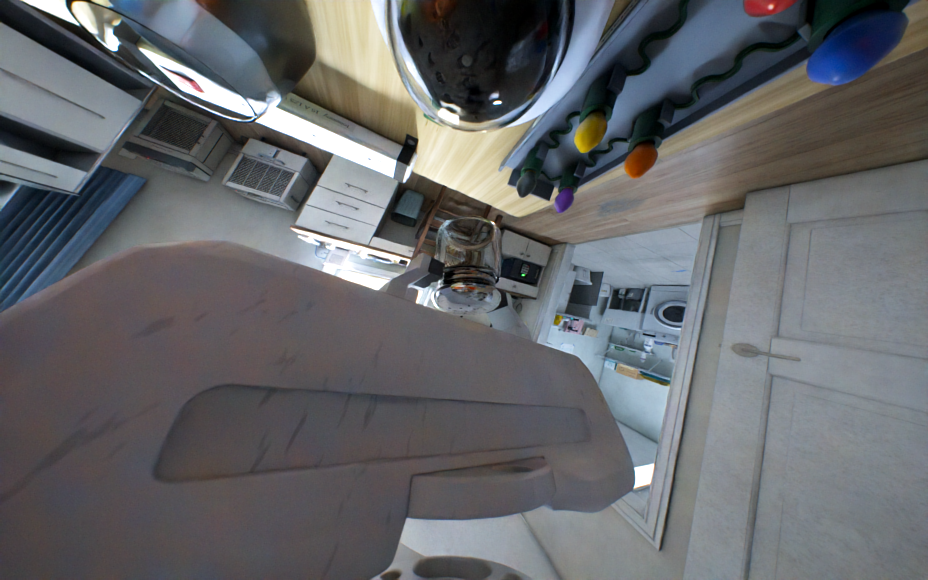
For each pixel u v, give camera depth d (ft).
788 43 0.404
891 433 1.888
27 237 3.700
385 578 0.209
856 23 0.286
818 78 0.316
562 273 6.807
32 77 2.623
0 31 2.417
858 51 0.282
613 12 0.430
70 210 3.889
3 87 2.508
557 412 0.322
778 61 0.439
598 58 0.498
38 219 3.736
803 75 0.461
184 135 4.209
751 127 2.333
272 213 5.380
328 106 0.840
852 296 2.270
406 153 0.965
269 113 0.825
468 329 0.289
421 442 0.181
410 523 4.102
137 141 3.841
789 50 0.421
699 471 2.950
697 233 4.693
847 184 2.562
